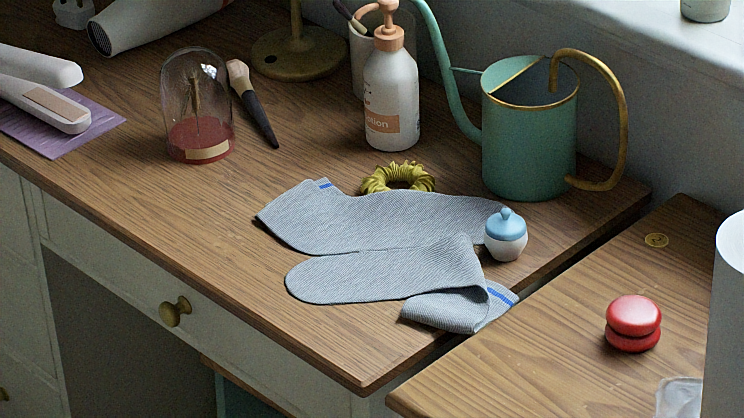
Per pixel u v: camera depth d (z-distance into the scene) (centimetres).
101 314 233.3
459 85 223.0
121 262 207.0
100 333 234.6
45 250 221.7
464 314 183.2
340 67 224.5
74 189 205.9
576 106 197.1
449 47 221.2
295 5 222.2
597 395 173.3
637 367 176.3
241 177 206.6
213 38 231.8
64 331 229.7
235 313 189.2
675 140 200.1
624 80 201.7
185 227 199.3
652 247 191.5
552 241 194.7
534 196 199.8
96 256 210.9
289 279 190.6
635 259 190.0
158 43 231.3
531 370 176.6
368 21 218.4
